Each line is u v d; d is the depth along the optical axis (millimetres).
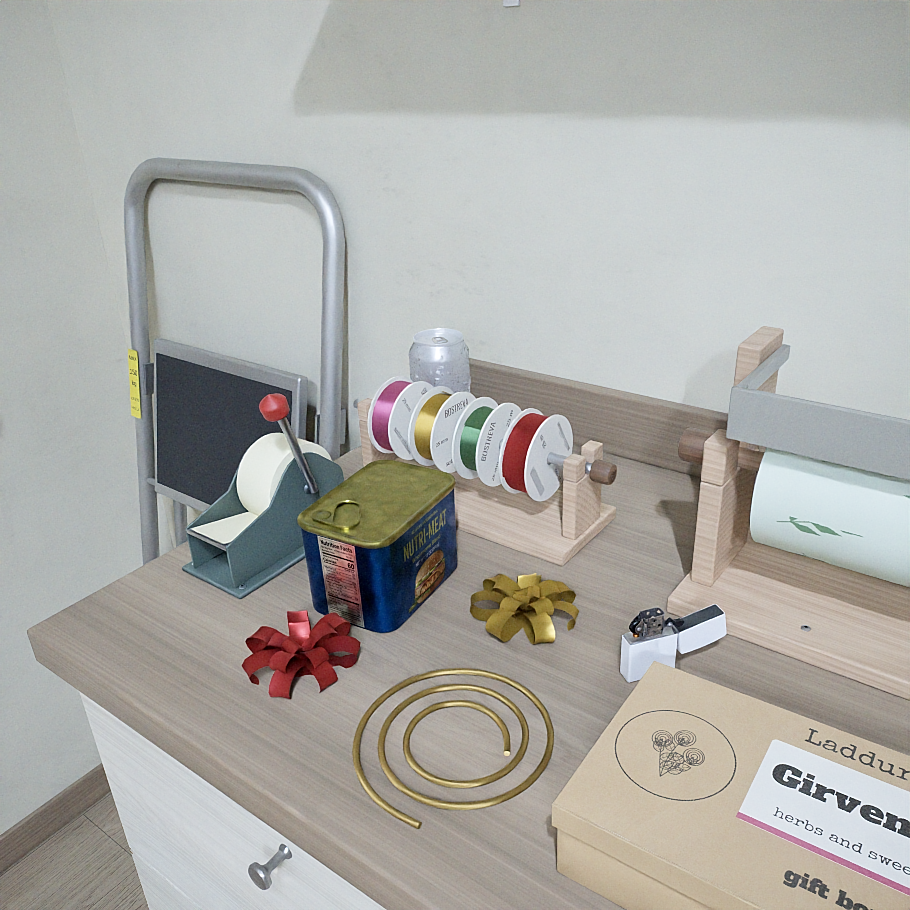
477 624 665
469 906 451
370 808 511
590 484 742
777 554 707
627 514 804
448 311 1004
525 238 900
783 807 432
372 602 645
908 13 624
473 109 877
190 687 614
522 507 801
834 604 644
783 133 707
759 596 657
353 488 696
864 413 529
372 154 981
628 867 430
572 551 738
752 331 789
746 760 460
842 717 560
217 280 1250
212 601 708
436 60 881
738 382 642
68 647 661
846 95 668
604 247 848
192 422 1263
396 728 569
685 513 801
